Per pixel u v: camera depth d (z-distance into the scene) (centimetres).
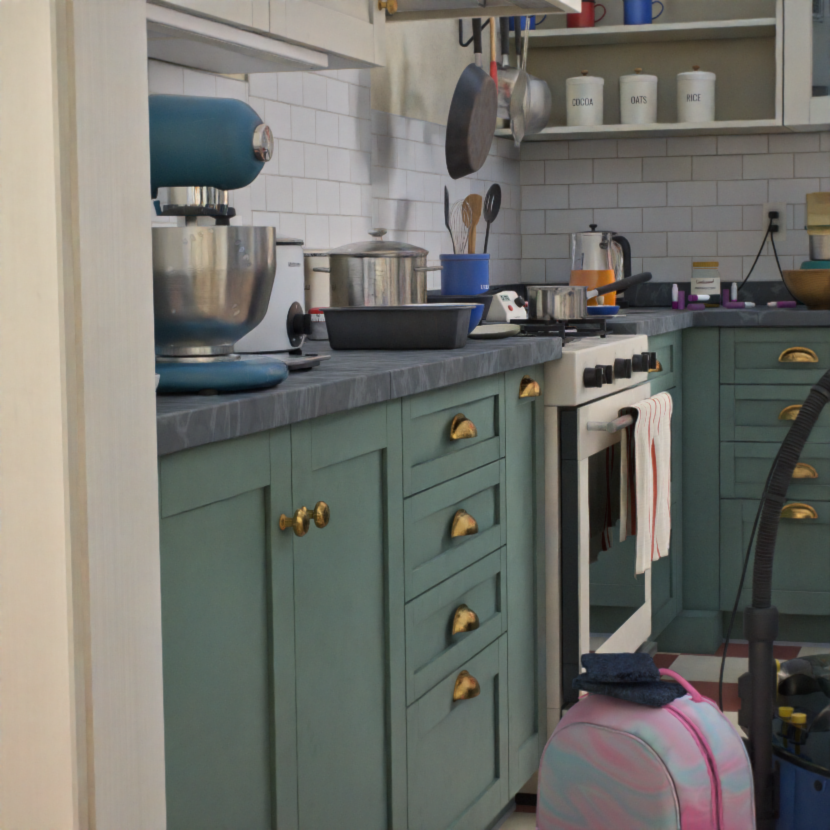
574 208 583.8
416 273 384.1
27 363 139.1
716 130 548.9
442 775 302.7
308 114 408.9
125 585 147.0
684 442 520.2
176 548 204.1
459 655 308.5
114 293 144.6
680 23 539.1
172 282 218.1
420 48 489.5
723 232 571.1
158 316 219.9
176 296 218.6
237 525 220.4
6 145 138.1
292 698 235.8
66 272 138.5
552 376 363.4
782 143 564.0
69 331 139.0
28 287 138.5
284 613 232.9
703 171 571.4
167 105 222.5
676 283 575.2
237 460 218.1
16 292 138.9
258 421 214.7
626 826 265.7
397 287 381.4
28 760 141.7
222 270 218.7
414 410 283.5
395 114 466.8
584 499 367.3
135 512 148.6
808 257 564.4
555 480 364.9
